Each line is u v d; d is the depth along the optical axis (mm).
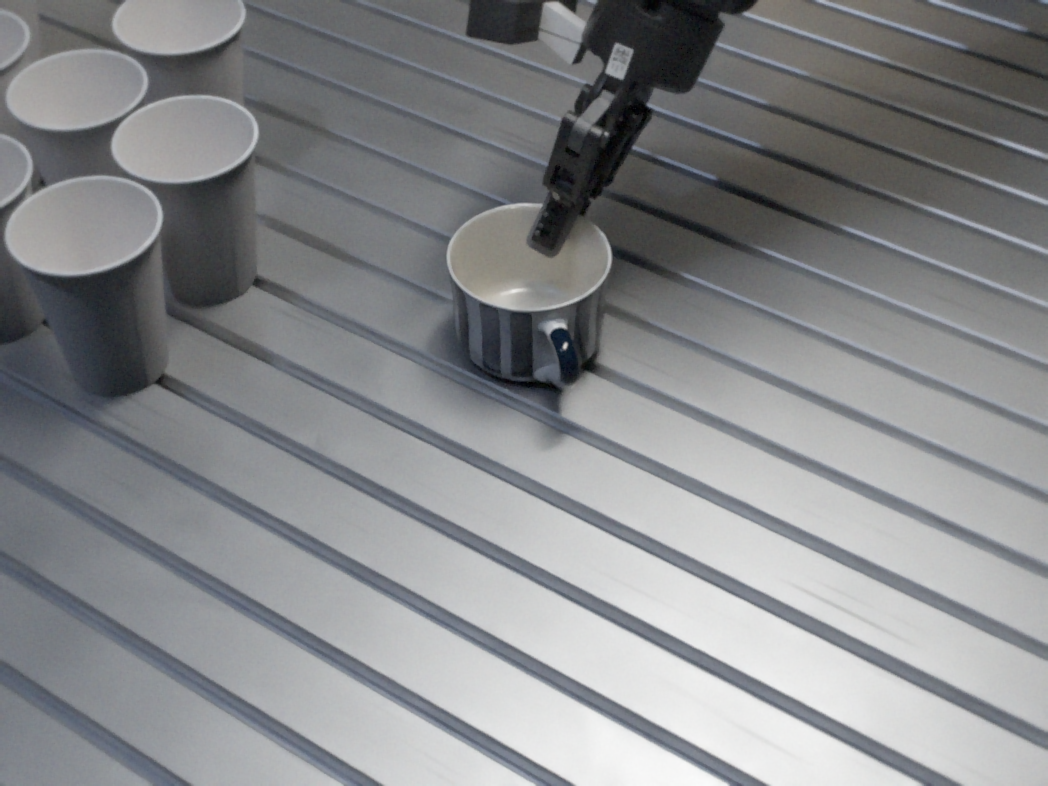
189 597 827
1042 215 1054
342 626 813
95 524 878
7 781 748
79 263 936
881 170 1090
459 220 1052
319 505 872
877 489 880
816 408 924
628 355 958
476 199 1083
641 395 947
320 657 813
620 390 936
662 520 863
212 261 962
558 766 753
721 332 972
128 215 918
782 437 908
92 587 832
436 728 768
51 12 1245
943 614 816
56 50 1205
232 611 820
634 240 1036
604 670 792
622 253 1032
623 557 845
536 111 1145
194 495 878
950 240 1035
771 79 1171
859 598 824
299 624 814
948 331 981
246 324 979
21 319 961
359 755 758
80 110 1026
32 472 892
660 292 999
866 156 1102
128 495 878
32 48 1153
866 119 1134
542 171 1104
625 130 909
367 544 852
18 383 952
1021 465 891
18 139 1040
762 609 820
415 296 997
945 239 1036
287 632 825
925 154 1103
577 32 911
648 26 871
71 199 909
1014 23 1227
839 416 920
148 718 773
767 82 1168
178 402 930
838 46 1207
